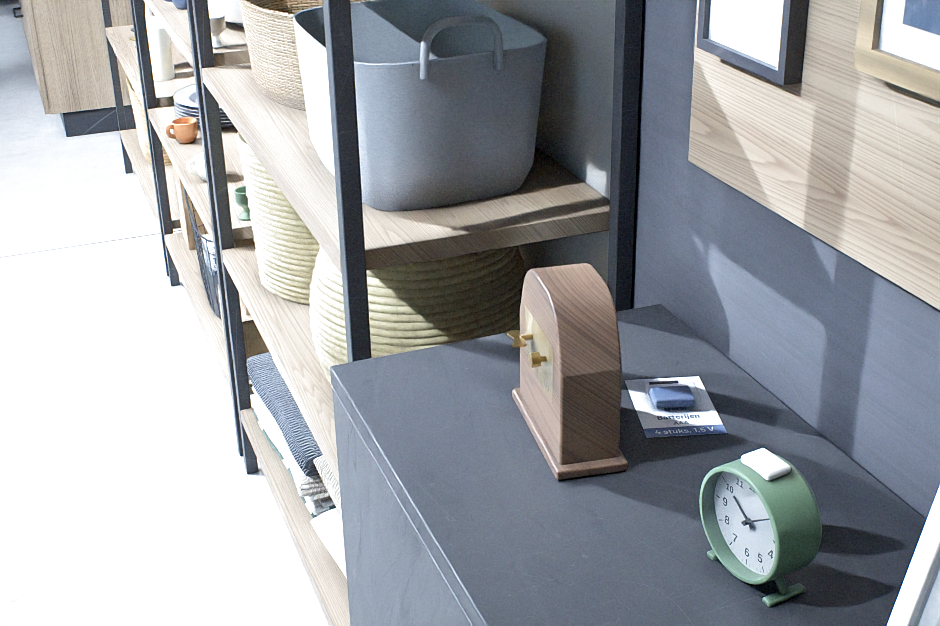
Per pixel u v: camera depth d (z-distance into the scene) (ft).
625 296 5.387
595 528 3.692
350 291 4.906
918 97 3.389
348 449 4.585
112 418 9.539
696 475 3.935
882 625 3.278
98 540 8.128
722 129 4.363
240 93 7.026
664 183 4.980
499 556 3.579
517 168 5.411
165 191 11.331
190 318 11.093
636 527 3.692
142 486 8.689
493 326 5.803
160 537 8.146
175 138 10.034
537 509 3.785
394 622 4.354
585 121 5.509
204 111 7.740
